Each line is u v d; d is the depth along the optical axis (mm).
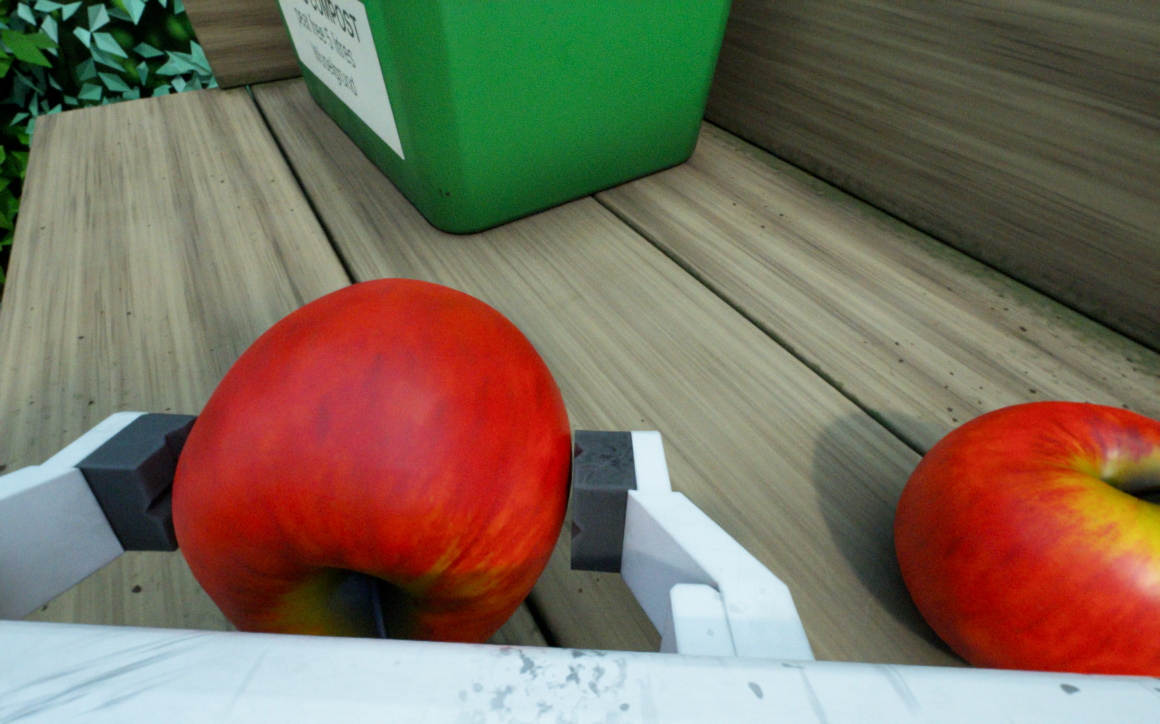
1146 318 216
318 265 257
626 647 140
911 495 136
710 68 291
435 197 257
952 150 253
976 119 240
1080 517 102
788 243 272
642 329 226
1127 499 103
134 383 203
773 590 61
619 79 261
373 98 260
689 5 257
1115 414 120
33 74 1338
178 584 151
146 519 85
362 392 68
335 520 66
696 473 177
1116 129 203
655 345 220
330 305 81
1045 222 232
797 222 286
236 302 237
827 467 179
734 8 324
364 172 322
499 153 249
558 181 280
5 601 77
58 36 1249
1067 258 230
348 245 269
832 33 280
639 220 287
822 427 191
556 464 84
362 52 243
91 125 368
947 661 138
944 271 256
